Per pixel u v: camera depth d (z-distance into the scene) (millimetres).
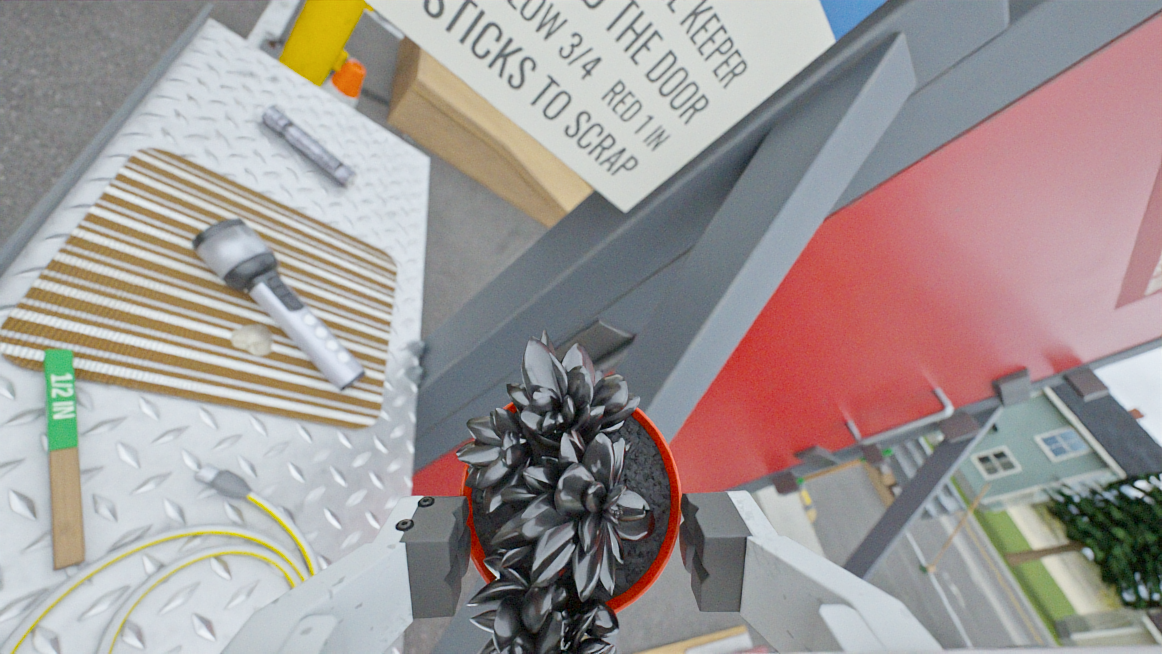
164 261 408
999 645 7440
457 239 2185
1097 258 563
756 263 305
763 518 90
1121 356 881
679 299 330
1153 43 325
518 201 2782
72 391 311
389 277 598
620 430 118
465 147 2433
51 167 1105
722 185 362
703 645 1936
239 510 358
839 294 534
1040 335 739
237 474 360
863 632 63
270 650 61
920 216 441
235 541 347
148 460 334
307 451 418
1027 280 580
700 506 94
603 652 86
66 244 362
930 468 1074
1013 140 379
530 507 85
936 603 5664
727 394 728
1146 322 768
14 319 318
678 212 378
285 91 640
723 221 326
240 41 626
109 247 382
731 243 315
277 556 356
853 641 62
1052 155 401
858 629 64
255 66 623
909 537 6567
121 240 391
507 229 2591
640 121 310
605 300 462
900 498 1094
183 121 499
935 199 424
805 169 294
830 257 472
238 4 1902
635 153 331
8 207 1006
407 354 560
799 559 78
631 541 108
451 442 695
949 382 856
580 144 317
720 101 308
